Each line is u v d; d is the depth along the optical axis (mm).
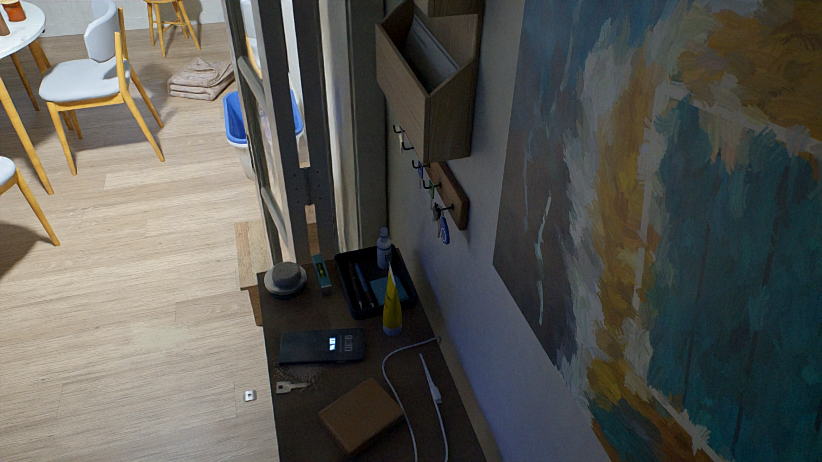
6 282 2534
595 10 427
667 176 381
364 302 1130
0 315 2388
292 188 1160
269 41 970
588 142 466
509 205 641
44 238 2763
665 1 356
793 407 314
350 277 1183
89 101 2972
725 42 317
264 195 1518
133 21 4766
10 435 1974
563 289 550
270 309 1118
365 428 905
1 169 2373
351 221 1566
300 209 1201
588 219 485
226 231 2820
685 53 347
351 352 1028
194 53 4449
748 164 316
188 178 3162
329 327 1085
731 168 328
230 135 2953
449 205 902
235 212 2936
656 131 384
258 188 1553
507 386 826
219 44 4589
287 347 1037
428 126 766
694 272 372
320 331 1065
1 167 2382
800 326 301
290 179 1146
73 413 2042
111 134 3508
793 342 307
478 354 932
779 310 312
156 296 2481
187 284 2539
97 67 3116
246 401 2088
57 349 2257
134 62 4308
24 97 3860
